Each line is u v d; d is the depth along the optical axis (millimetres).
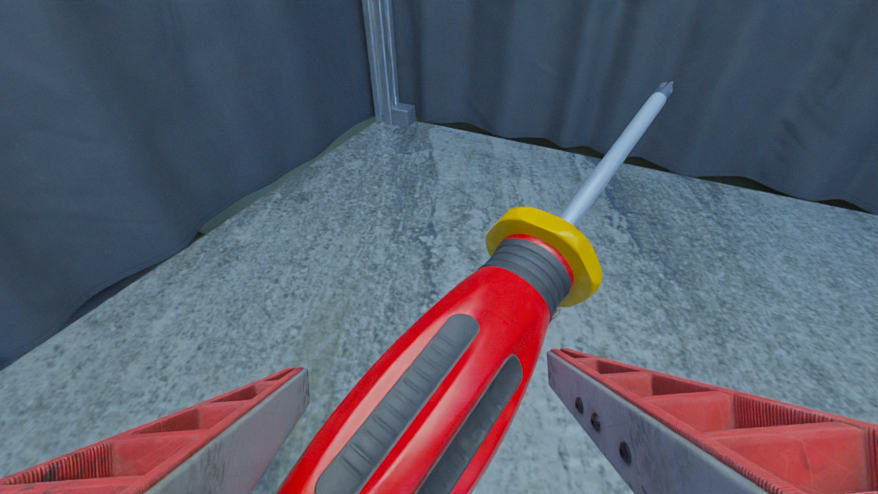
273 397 77
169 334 464
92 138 451
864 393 394
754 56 576
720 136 653
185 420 69
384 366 84
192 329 469
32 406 401
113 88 455
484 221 614
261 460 70
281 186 701
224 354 442
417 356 86
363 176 721
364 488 70
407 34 814
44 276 454
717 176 743
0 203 408
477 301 94
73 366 435
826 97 572
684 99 653
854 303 479
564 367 87
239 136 633
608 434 66
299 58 673
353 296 503
